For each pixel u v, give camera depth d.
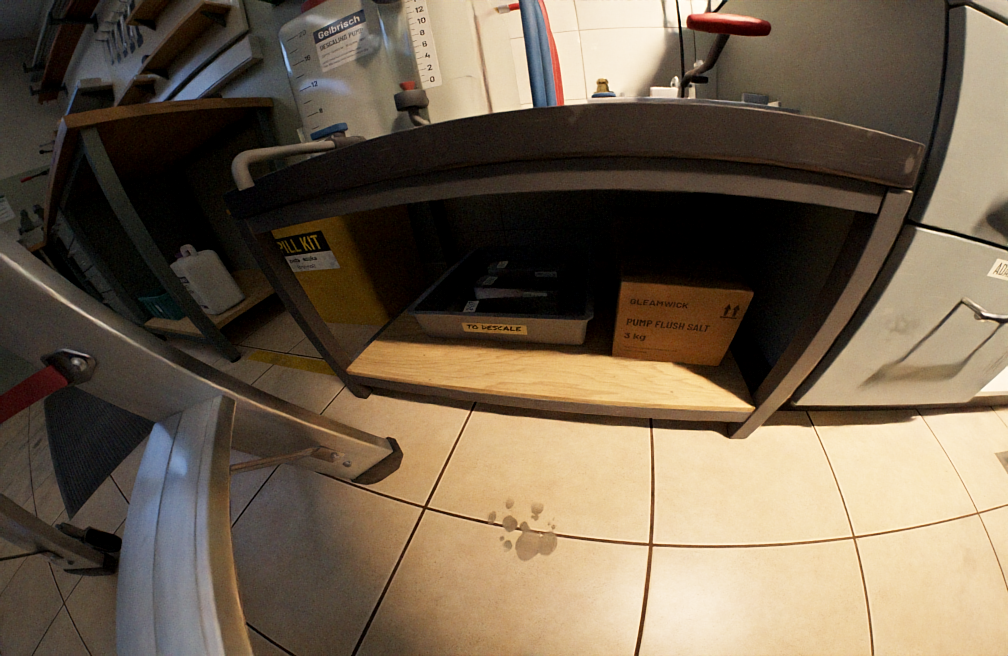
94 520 0.261
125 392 0.158
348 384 0.538
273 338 0.837
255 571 0.260
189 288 0.696
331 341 0.473
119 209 0.376
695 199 0.592
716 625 0.172
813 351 0.241
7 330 0.076
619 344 0.436
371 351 0.548
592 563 0.273
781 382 0.282
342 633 0.200
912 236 0.132
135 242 0.439
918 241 0.130
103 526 0.257
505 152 0.192
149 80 0.500
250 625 0.187
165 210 0.893
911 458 0.244
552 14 0.389
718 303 0.335
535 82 0.236
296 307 0.401
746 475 0.329
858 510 0.224
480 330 0.515
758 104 0.208
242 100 0.544
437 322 0.527
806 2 0.108
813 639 0.114
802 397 0.290
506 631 0.210
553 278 0.633
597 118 0.160
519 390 0.422
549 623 0.214
